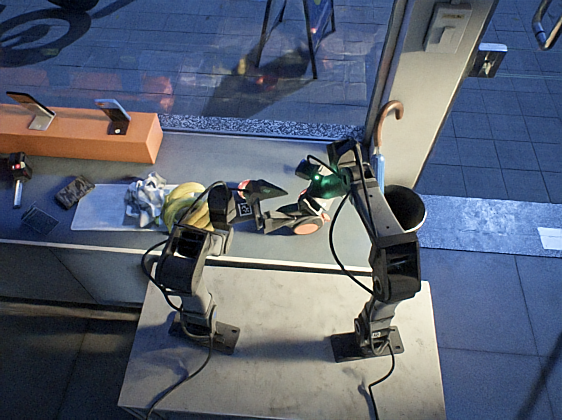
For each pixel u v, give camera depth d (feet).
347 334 3.903
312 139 5.279
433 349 3.861
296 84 8.506
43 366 5.532
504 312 5.927
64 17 9.758
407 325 3.982
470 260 6.368
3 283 5.415
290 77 8.618
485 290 6.106
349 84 8.498
